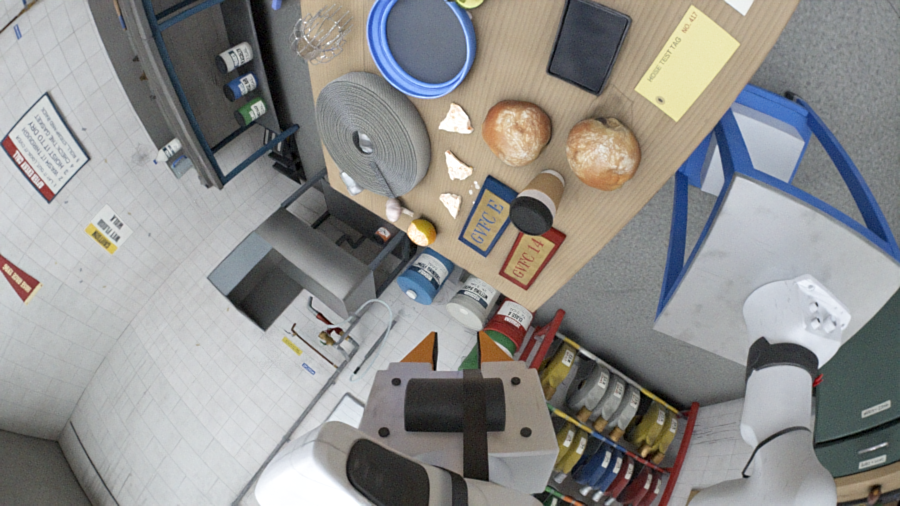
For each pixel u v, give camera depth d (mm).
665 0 187
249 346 2135
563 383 2308
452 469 121
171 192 1905
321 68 542
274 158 2527
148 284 2071
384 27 394
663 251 1255
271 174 2857
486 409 149
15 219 701
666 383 1947
